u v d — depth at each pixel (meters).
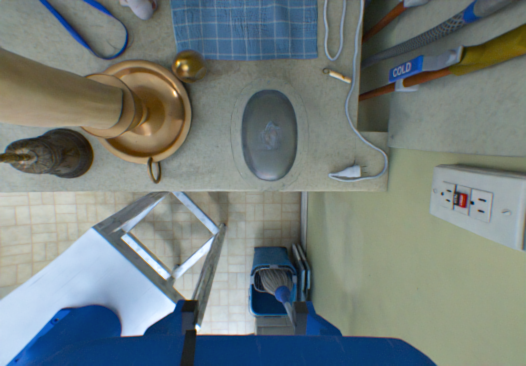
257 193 1.520
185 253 1.550
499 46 0.293
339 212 0.914
